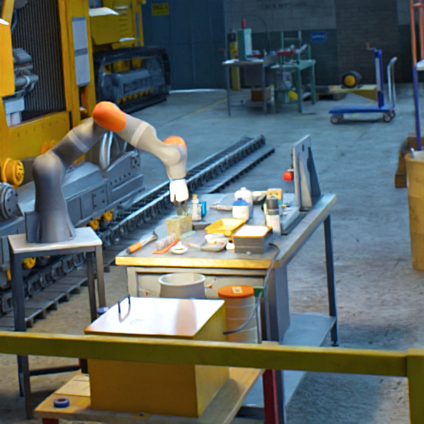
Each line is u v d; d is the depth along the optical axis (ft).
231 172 40.536
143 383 13.972
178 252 17.285
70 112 32.108
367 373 10.069
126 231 31.214
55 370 19.799
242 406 17.022
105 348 10.999
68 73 31.678
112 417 14.018
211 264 16.936
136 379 14.003
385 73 72.381
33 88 32.484
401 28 71.811
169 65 71.998
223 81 75.883
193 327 14.005
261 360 10.423
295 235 18.053
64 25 31.577
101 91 61.016
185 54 76.733
